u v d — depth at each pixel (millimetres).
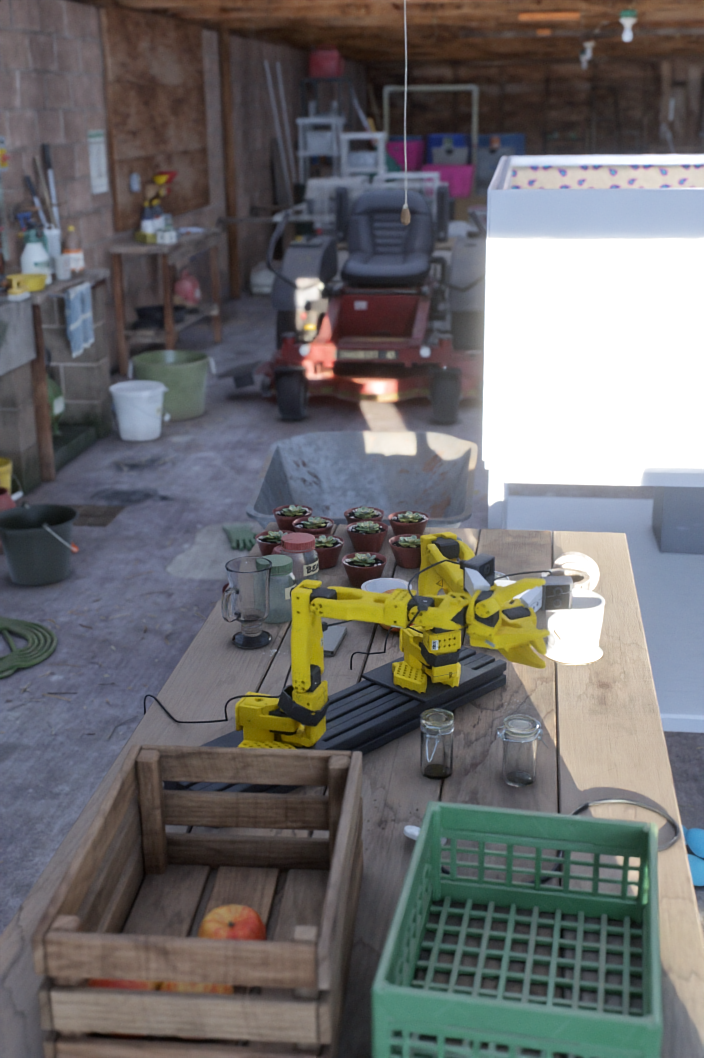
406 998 1164
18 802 3253
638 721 1944
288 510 2802
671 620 3736
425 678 1952
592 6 9383
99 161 8123
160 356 7439
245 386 7501
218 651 2216
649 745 1871
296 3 8546
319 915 1473
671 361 2877
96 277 6513
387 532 2820
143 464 6322
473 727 1932
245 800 1542
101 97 8136
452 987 1352
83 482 6033
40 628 4322
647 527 4553
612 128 20043
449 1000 1155
